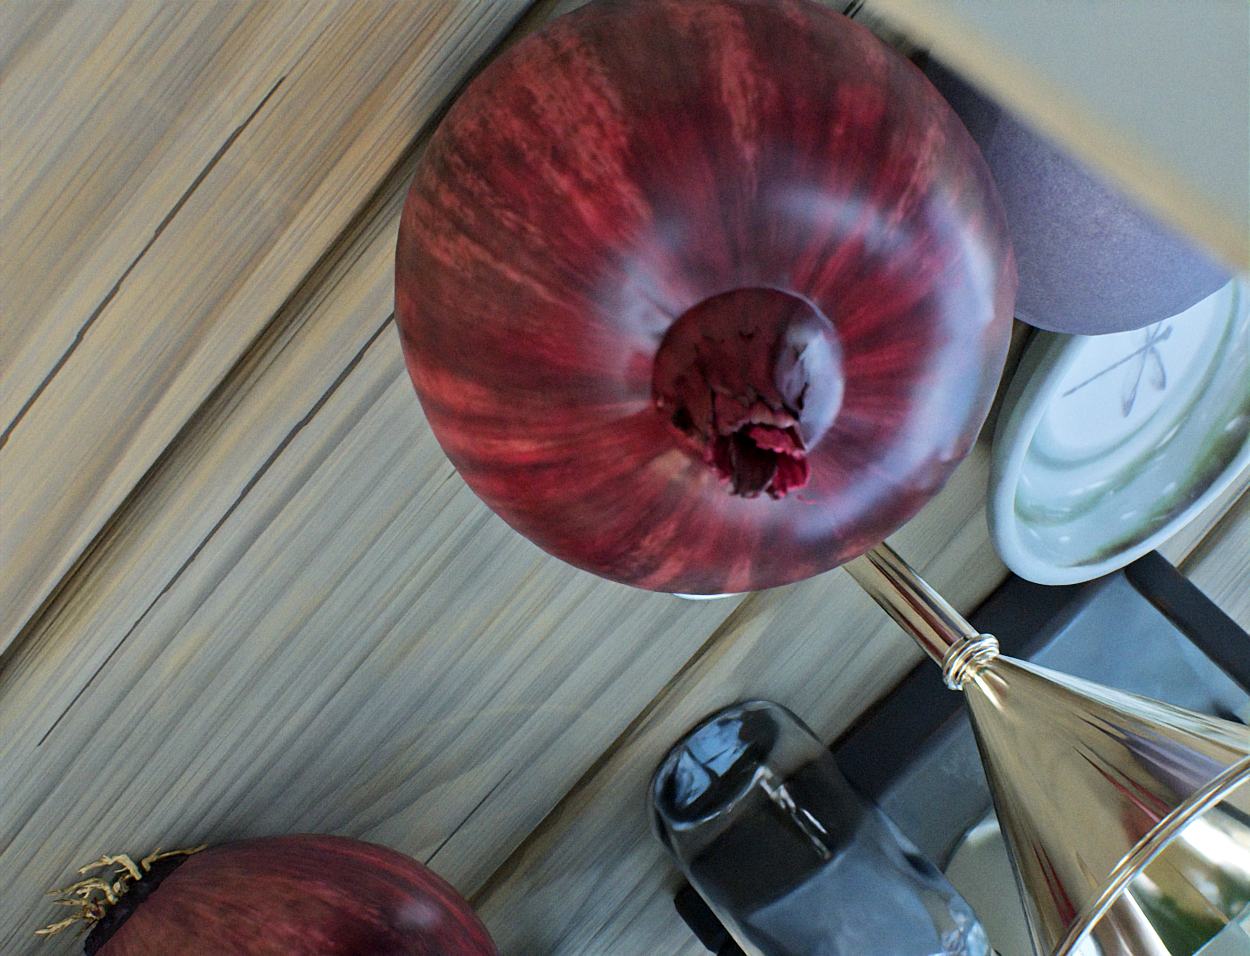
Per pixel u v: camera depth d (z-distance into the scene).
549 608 0.338
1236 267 0.050
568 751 0.371
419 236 0.231
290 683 0.311
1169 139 0.051
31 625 0.282
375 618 0.313
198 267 0.248
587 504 0.228
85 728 0.290
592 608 0.345
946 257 0.220
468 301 0.224
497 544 0.318
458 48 0.249
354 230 0.270
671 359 0.213
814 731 0.423
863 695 0.426
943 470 0.234
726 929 0.422
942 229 0.220
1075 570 0.393
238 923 0.287
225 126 0.236
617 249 0.214
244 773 0.319
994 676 0.307
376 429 0.285
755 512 0.225
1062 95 0.054
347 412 0.280
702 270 0.213
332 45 0.238
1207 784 0.264
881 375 0.219
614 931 0.430
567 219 0.216
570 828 0.392
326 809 0.338
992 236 0.228
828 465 0.223
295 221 0.252
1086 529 0.400
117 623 0.280
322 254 0.260
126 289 0.243
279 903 0.290
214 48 0.228
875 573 0.326
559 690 0.356
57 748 0.289
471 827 0.368
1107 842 0.269
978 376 0.228
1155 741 0.278
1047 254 0.273
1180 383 0.401
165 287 0.247
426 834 0.361
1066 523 0.397
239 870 0.299
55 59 0.216
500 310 0.221
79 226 0.233
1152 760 0.274
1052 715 0.292
